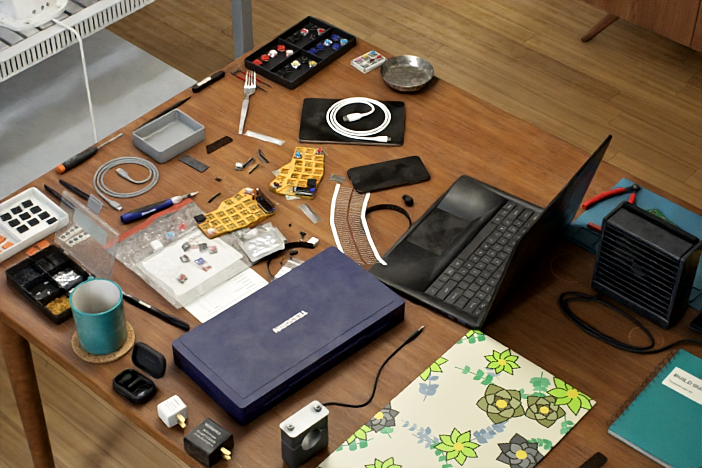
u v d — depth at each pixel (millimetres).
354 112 2521
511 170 2406
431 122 2512
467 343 2078
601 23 3980
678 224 2296
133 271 2198
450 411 1974
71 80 3487
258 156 2428
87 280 2037
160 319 2116
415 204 2333
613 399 1999
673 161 3620
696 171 3588
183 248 2233
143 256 2226
